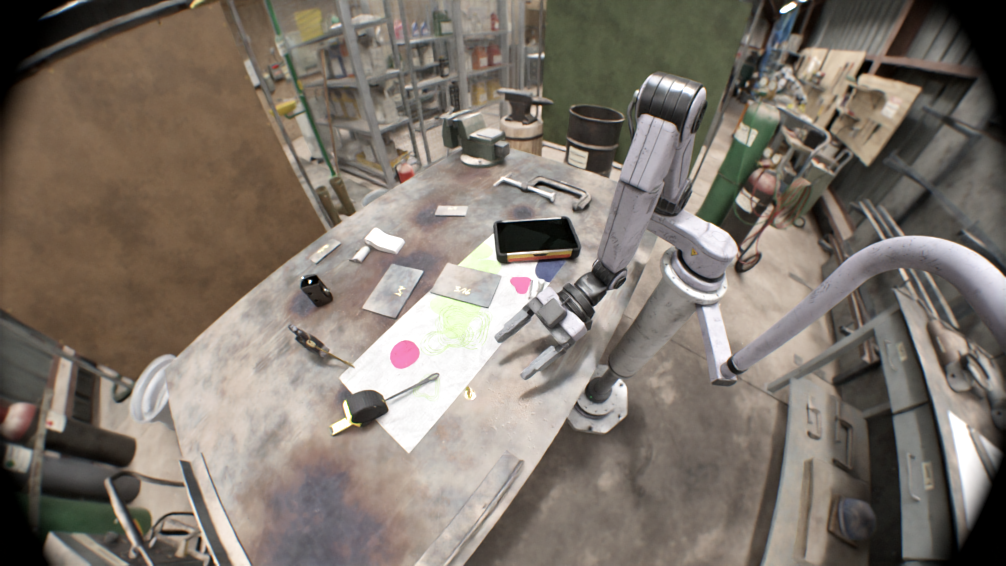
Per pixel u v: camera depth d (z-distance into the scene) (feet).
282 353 1.777
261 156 3.945
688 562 2.514
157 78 2.020
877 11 4.110
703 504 2.995
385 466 1.331
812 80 7.922
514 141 7.744
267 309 2.046
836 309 4.632
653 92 0.744
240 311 2.034
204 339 1.831
